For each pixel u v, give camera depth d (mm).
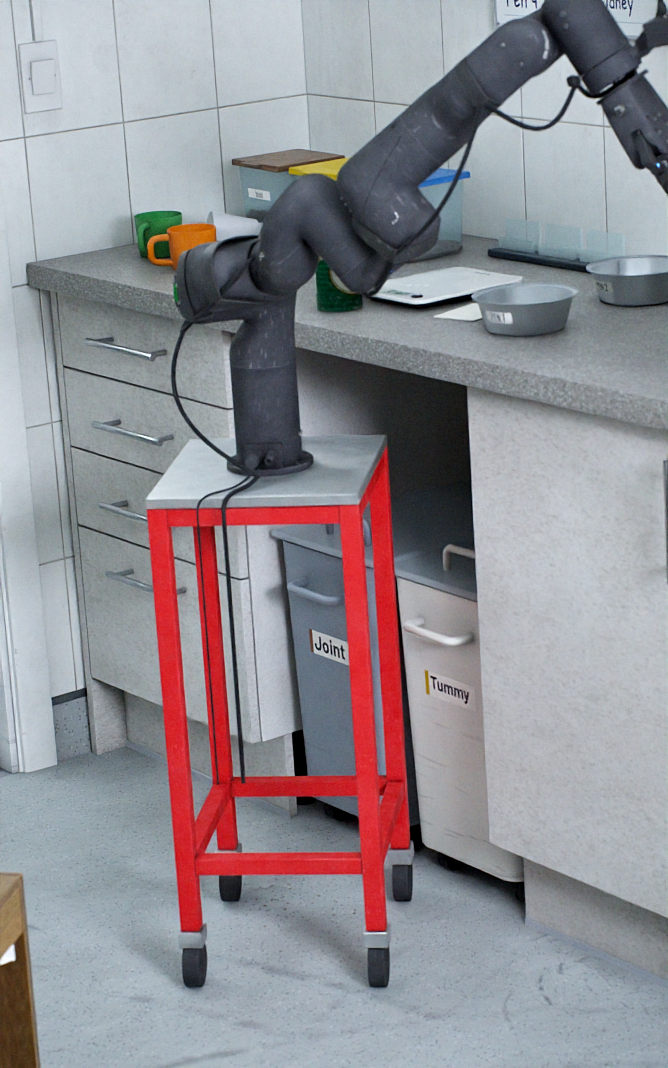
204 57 5024
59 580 5044
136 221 4838
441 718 4369
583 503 3882
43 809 4888
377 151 3605
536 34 3507
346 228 3703
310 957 4240
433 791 4434
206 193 5080
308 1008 4074
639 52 3548
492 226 4833
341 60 5070
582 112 4591
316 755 4680
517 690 4092
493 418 3999
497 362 3917
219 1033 4015
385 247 3632
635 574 3828
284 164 4883
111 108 4926
